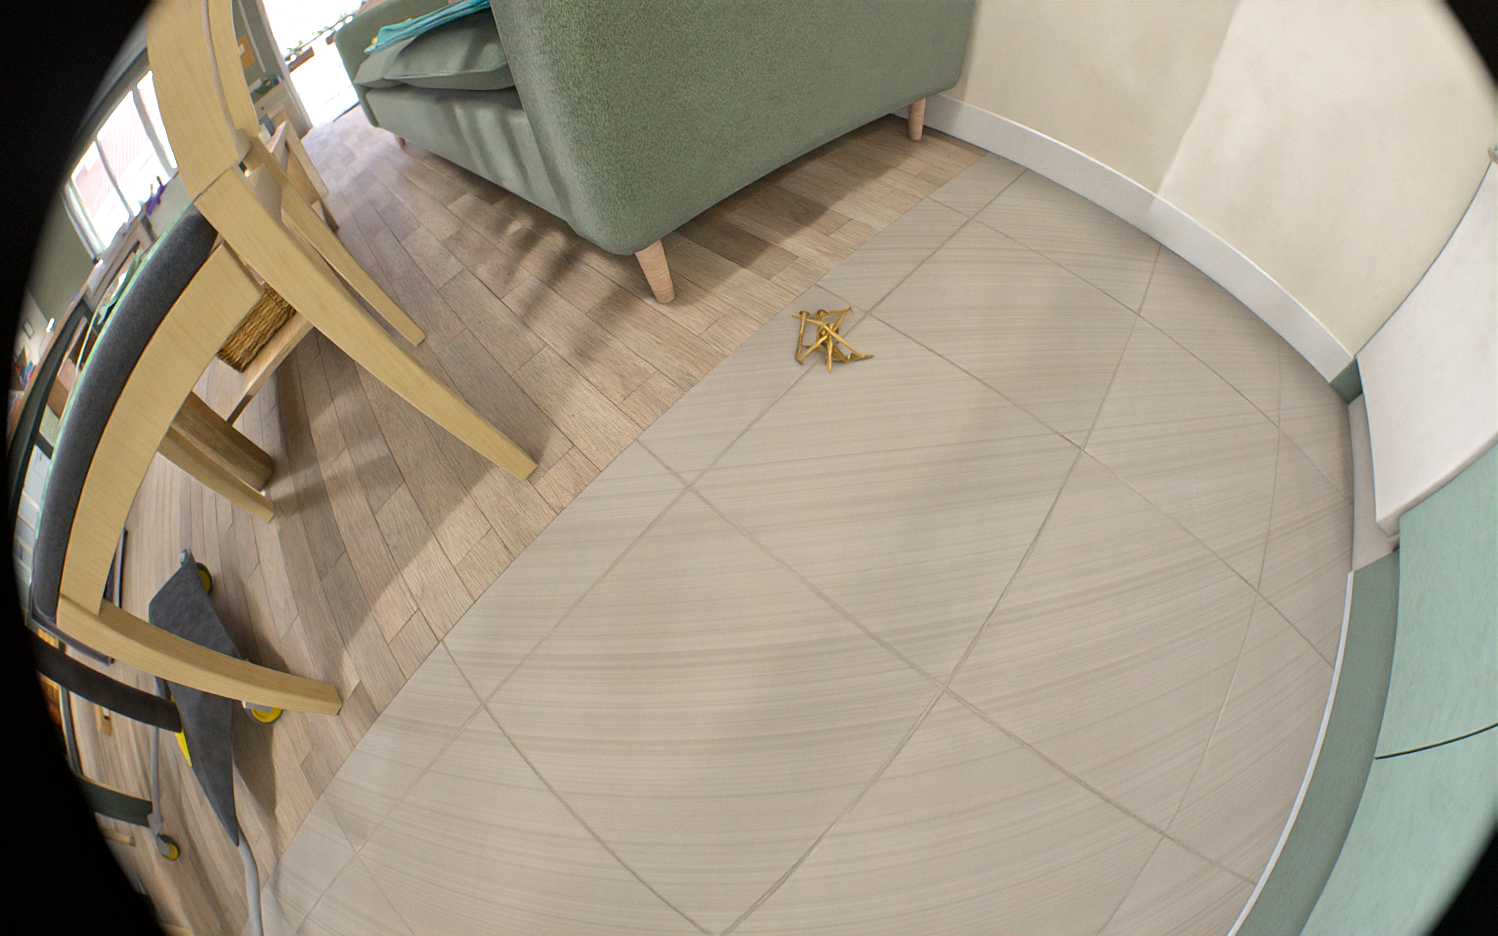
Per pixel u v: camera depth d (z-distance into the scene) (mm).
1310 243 495
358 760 337
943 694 407
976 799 356
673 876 323
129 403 87
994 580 458
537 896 297
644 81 338
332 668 386
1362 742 226
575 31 259
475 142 545
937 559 470
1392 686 200
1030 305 645
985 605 446
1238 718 356
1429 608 187
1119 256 722
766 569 469
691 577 465
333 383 607
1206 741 351
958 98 846
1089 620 433
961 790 361
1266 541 460
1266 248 584
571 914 292
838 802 362
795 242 706
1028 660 418
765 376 580
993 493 504
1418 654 178
